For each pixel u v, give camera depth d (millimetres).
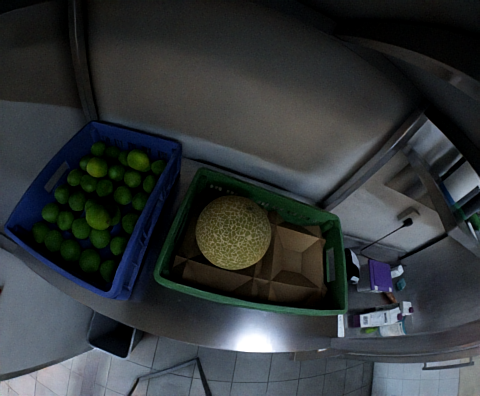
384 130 338
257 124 408
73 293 219
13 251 183
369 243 754
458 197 207
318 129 387
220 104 380
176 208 410
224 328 286
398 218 573
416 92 229
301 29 225
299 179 530
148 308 266
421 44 54
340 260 363
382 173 441
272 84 325
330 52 246
